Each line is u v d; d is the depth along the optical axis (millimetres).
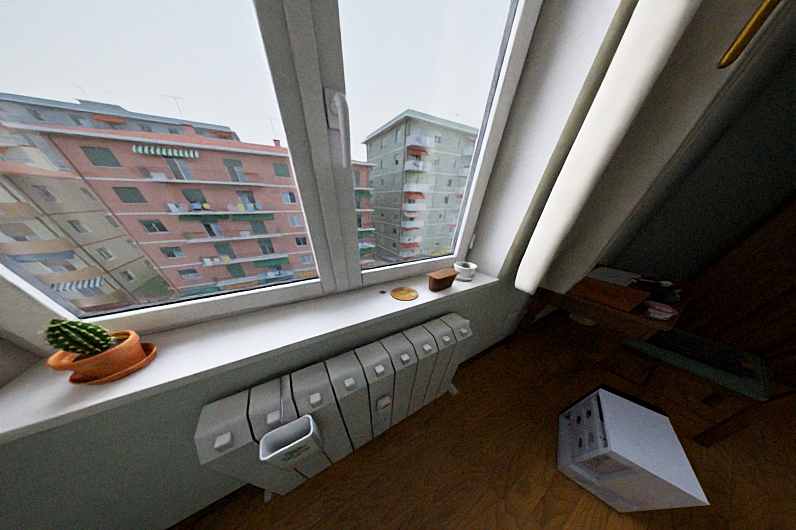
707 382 766
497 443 817
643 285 1017
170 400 347
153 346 363
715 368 779
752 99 1179
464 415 921
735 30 289
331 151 382
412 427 870
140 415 335
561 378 1088
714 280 1176
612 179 432
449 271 643
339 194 433
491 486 694
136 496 434
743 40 260
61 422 269
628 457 545
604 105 371
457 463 753
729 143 1295
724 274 1144
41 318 311
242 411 358
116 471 372
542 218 512
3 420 256
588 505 653
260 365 406
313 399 394
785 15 285
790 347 1040
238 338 410
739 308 1133
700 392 1050
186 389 351
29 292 293
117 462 363
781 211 967
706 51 311
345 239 499
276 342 401
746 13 280
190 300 421
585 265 521
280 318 481
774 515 638
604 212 462
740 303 1126
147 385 306
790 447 817
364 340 542
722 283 1159
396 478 710
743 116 1236
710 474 732
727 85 330
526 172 567
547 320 1666
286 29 276
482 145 569
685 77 331
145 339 404
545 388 1060
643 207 1296
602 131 380
